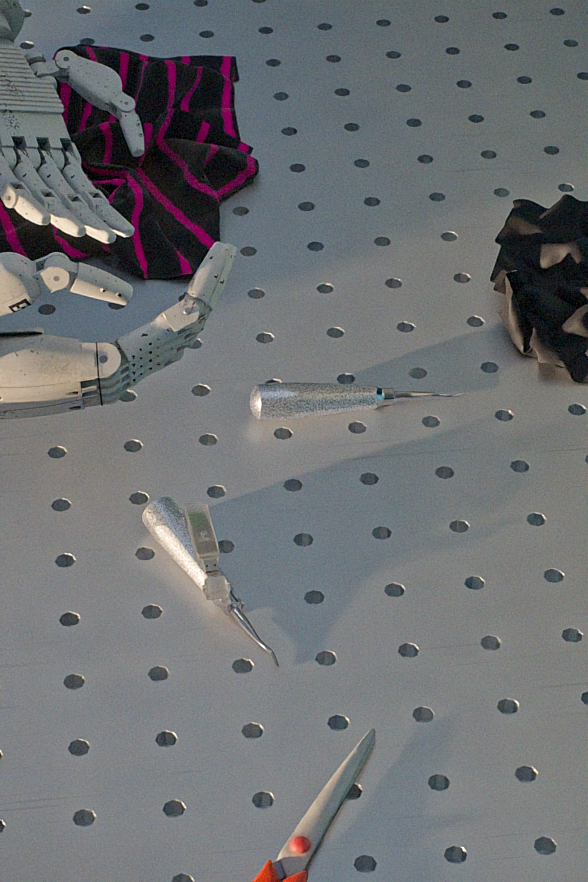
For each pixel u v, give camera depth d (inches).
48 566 53.53
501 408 58.05
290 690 50.55
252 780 48.55
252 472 56.12
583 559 53.81
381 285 62.02
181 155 65.41
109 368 39.81
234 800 48.13
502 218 64.46
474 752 49.19
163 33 72.12
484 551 54.00
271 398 56.97
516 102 69.13
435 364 59.41
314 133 67.76
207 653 51.40
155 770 48.75
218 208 63.79
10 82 56.83
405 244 63.48
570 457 56.61
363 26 72.52
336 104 68.99
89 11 73.43
